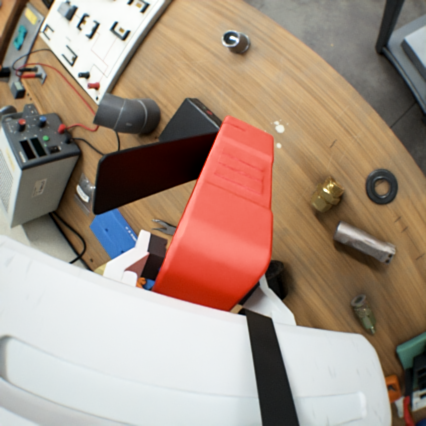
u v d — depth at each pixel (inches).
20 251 3.29
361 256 13.34
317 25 37.01
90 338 2.90
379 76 35.52
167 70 15.03
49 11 18.04
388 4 16.06
